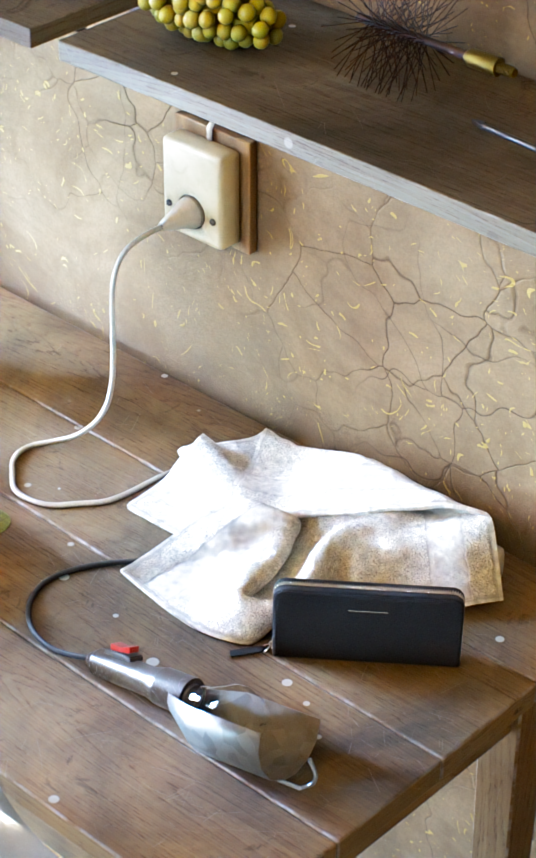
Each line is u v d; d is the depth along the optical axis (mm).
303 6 2004
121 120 2308
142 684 1898
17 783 1833
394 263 2099
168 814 1802
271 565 2056
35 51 2365
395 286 2112
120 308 2455
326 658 1979
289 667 1973
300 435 2318
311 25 1963
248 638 1994
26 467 2246
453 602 1927
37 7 2002
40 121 2414
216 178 2164
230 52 1908
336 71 1873
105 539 2139
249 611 1994
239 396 2365
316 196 2138
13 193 2512
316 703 1928
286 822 1795
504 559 2114
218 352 2359
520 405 2057
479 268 2018
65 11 1993
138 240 2166
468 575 2035
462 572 2036
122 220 2382
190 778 1841
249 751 1786
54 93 2373
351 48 1917
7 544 2130
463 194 1671
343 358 2214
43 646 1994
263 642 2002
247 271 2264
